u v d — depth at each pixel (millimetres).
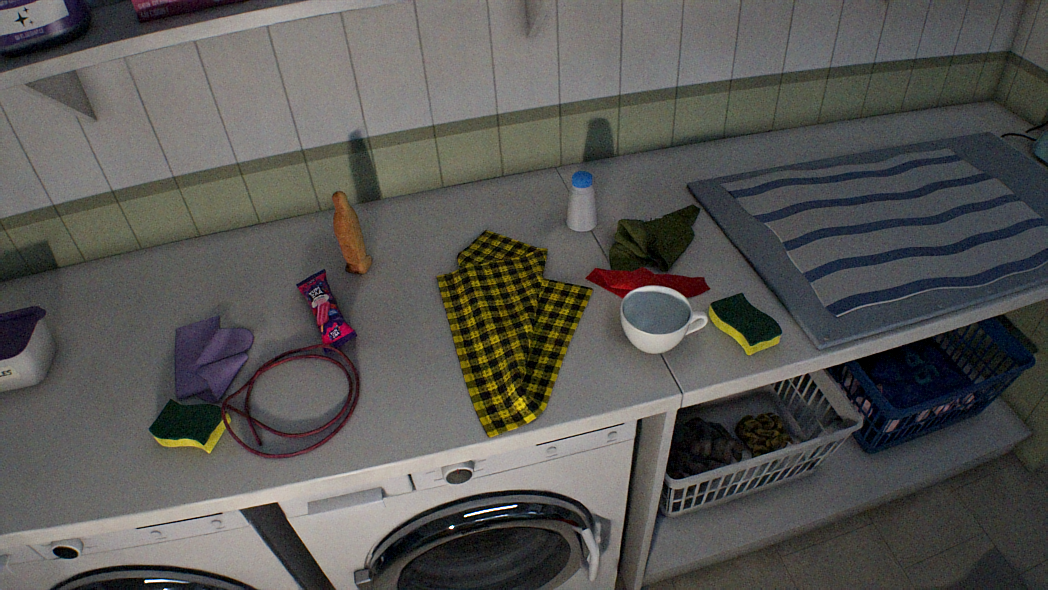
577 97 1318
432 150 1317
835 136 1459
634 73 1312
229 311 1114
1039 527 1546
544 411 909
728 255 1146
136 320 1111
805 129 1490
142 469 861
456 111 1274
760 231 1175
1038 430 1634
